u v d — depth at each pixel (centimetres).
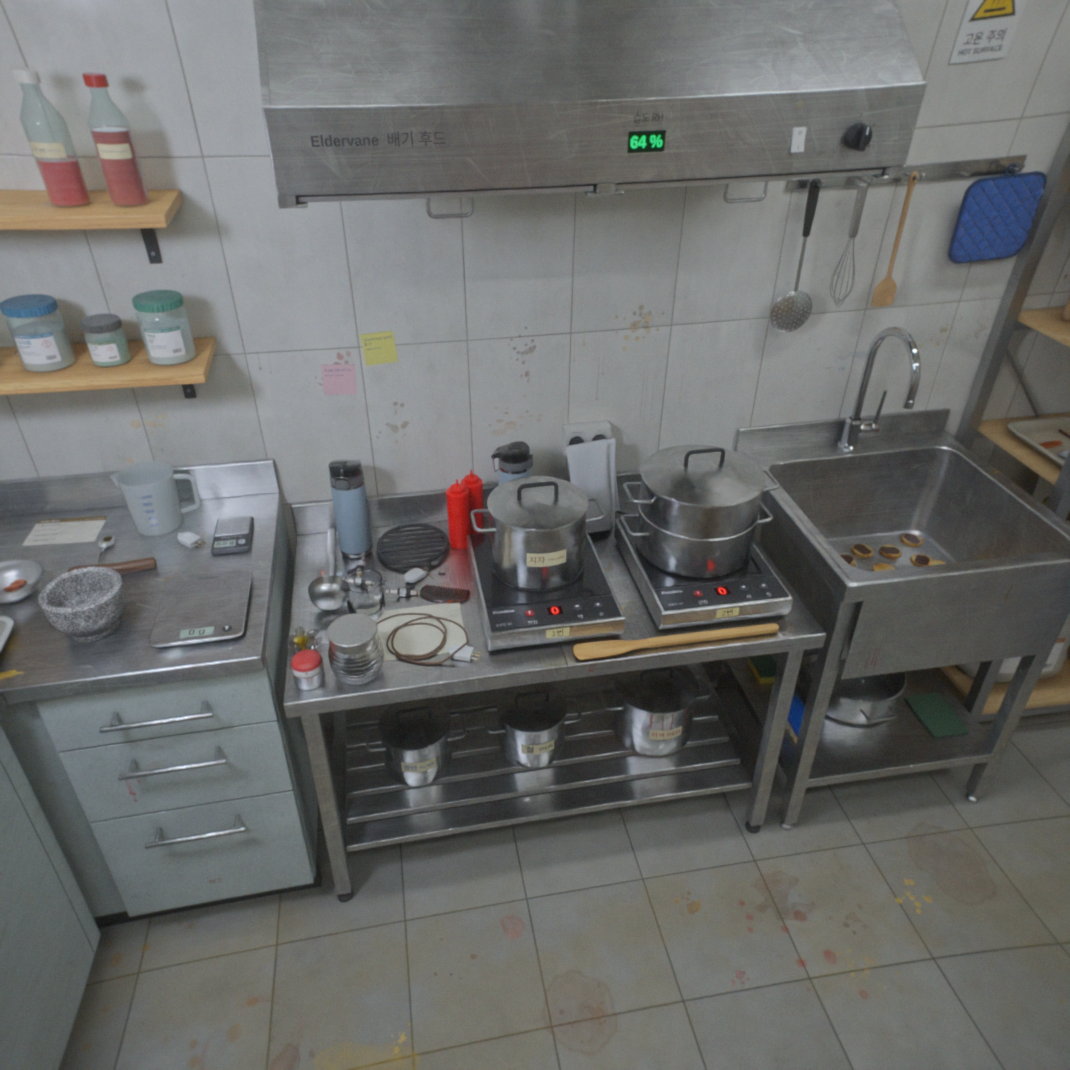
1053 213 204.8
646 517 191.2
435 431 210.0
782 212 195.7
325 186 128.4
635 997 193.3
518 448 202.7
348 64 126.2
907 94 137.2
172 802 180.9
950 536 231.5
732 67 134.2
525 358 203.6
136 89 160.5
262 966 199.3
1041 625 197.8
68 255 173.7
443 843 225.4
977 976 199.1
